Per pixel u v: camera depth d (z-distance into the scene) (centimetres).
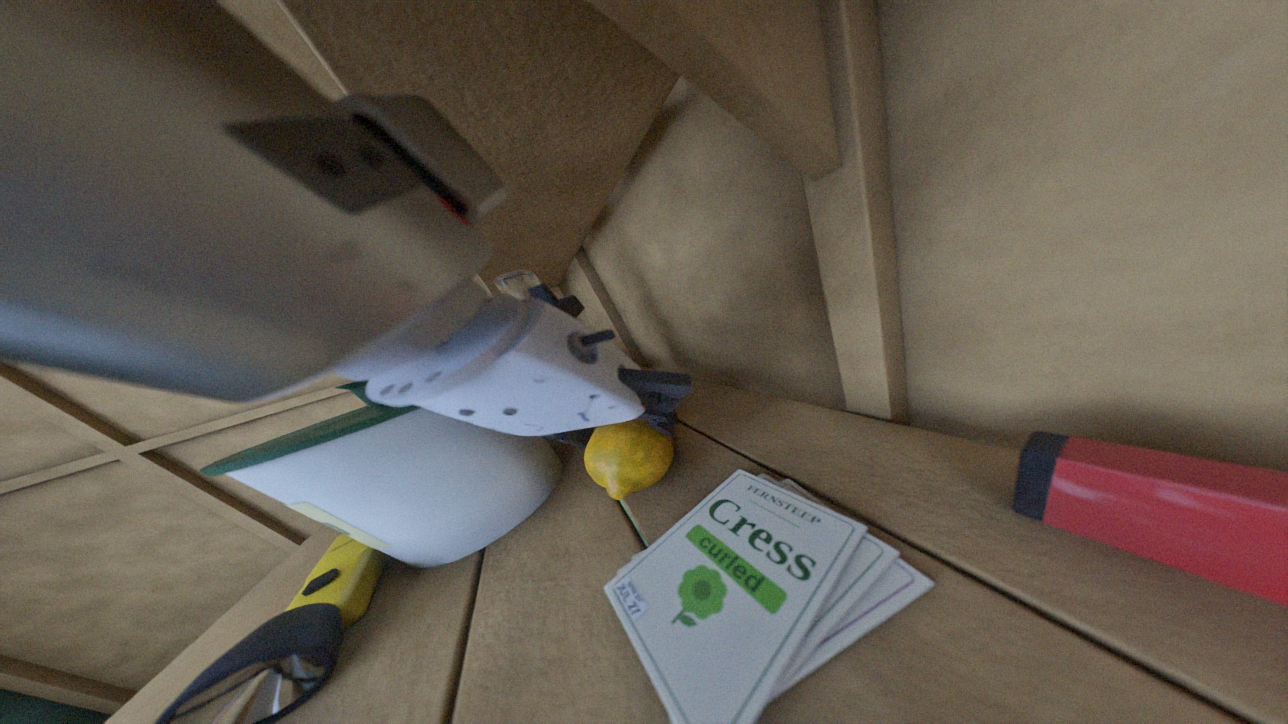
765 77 11.5
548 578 16.2
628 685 10.5
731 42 10.5
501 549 19.6
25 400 62.3
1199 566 8.9
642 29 10.0
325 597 17.1
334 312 5.4
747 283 28.6
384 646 15.0
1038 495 11.3
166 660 81.6
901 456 17.4
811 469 18.5
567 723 10.0
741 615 11.1
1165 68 9.0
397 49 12.3
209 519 80.4
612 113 20.2
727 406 31.4
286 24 58.6
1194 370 11.7
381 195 5.9
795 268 23.4
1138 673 7.7
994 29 10.8
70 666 73.8
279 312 5.0
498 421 14.4
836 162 14.5
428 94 14.8
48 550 69.0
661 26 9.8
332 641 14.2
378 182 5.9
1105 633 8.5
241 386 5.7
